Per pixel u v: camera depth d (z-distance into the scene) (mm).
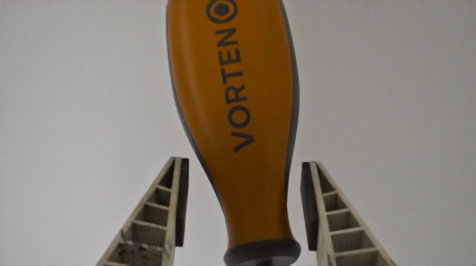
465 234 369
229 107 239
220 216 366
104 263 202
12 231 365
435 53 364
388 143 366
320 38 362
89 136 363
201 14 247
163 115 363
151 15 360
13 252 365
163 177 244
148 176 365
